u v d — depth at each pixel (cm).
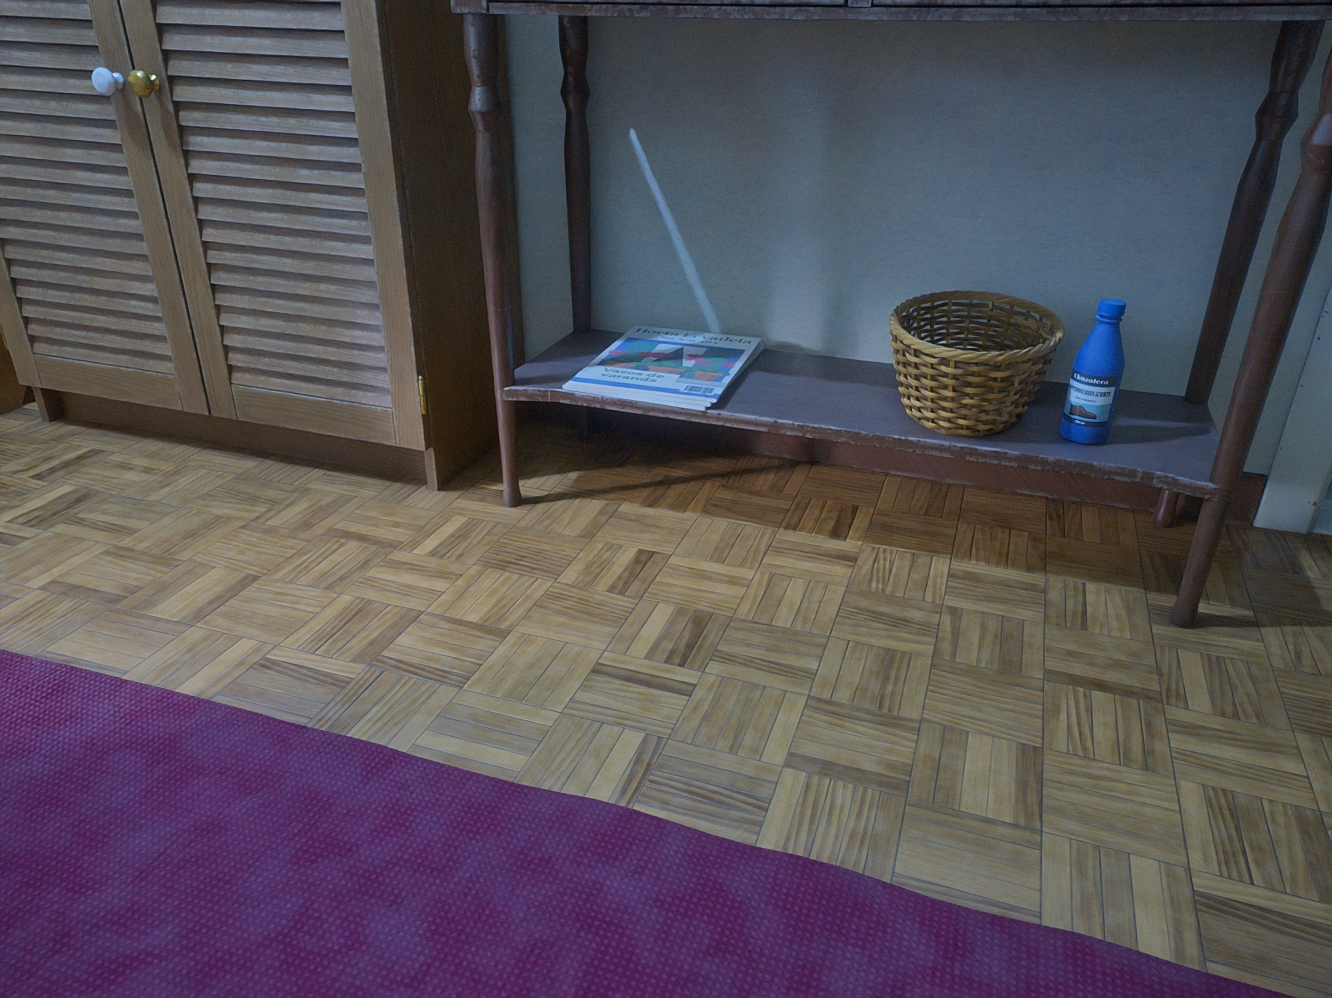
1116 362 118.3
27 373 168.4
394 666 112.5
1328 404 134.7
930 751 100.6
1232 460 111.0
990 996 75.5
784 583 129.3
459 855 87.0
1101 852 89.2
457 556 134.7
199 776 95.7
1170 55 125.3
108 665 112.4
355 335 143.3
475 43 119.1
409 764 97.4
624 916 81.4
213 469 158.7
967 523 144.8
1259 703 108.4
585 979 76.3
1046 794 95.5
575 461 162.9
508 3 115.9
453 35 137.3
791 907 82.5
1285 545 139.9
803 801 94.1
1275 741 103.0
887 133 139.6
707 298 158.7
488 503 149.0
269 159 136.3
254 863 86.2
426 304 141.2
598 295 164.9
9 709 104.5
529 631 118.9
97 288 155.5
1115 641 118.4
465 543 138.0
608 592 126.9
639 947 78.8
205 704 105.5
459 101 141.2
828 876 85.6
